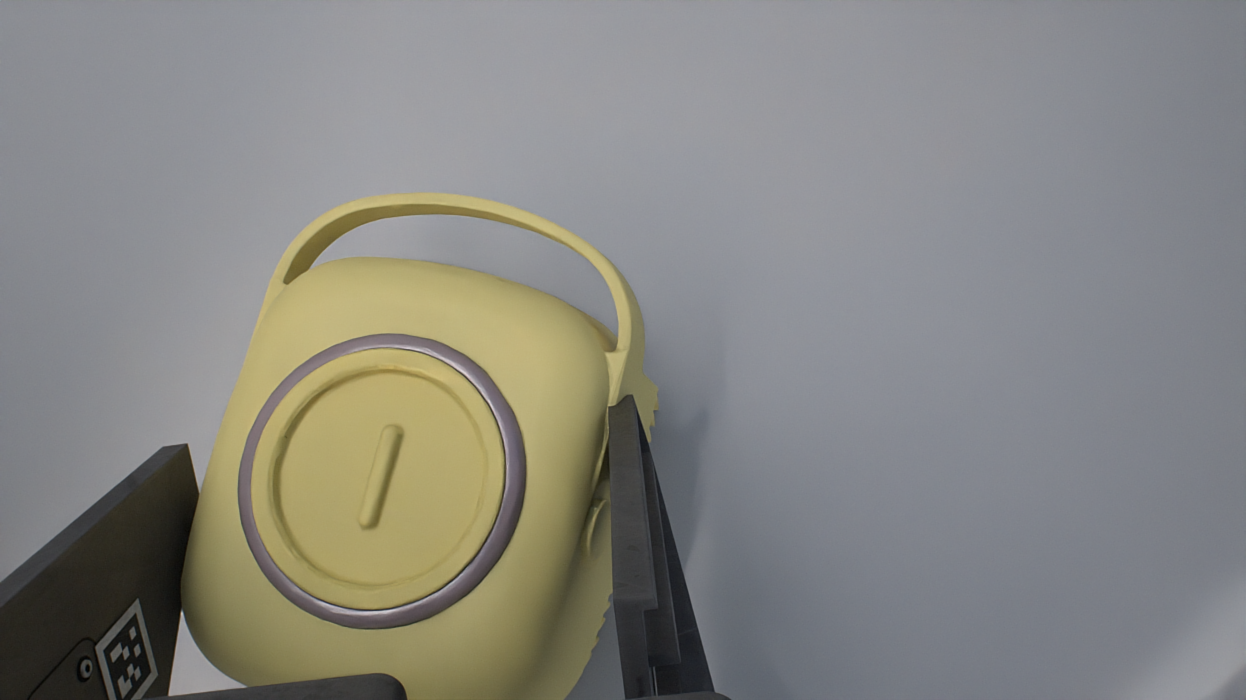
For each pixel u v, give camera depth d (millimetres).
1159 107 224
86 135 249
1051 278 217
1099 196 220
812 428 215
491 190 235
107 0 258
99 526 149
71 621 139
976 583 204
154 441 229
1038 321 215
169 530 170
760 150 231
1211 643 197
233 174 242
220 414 229
